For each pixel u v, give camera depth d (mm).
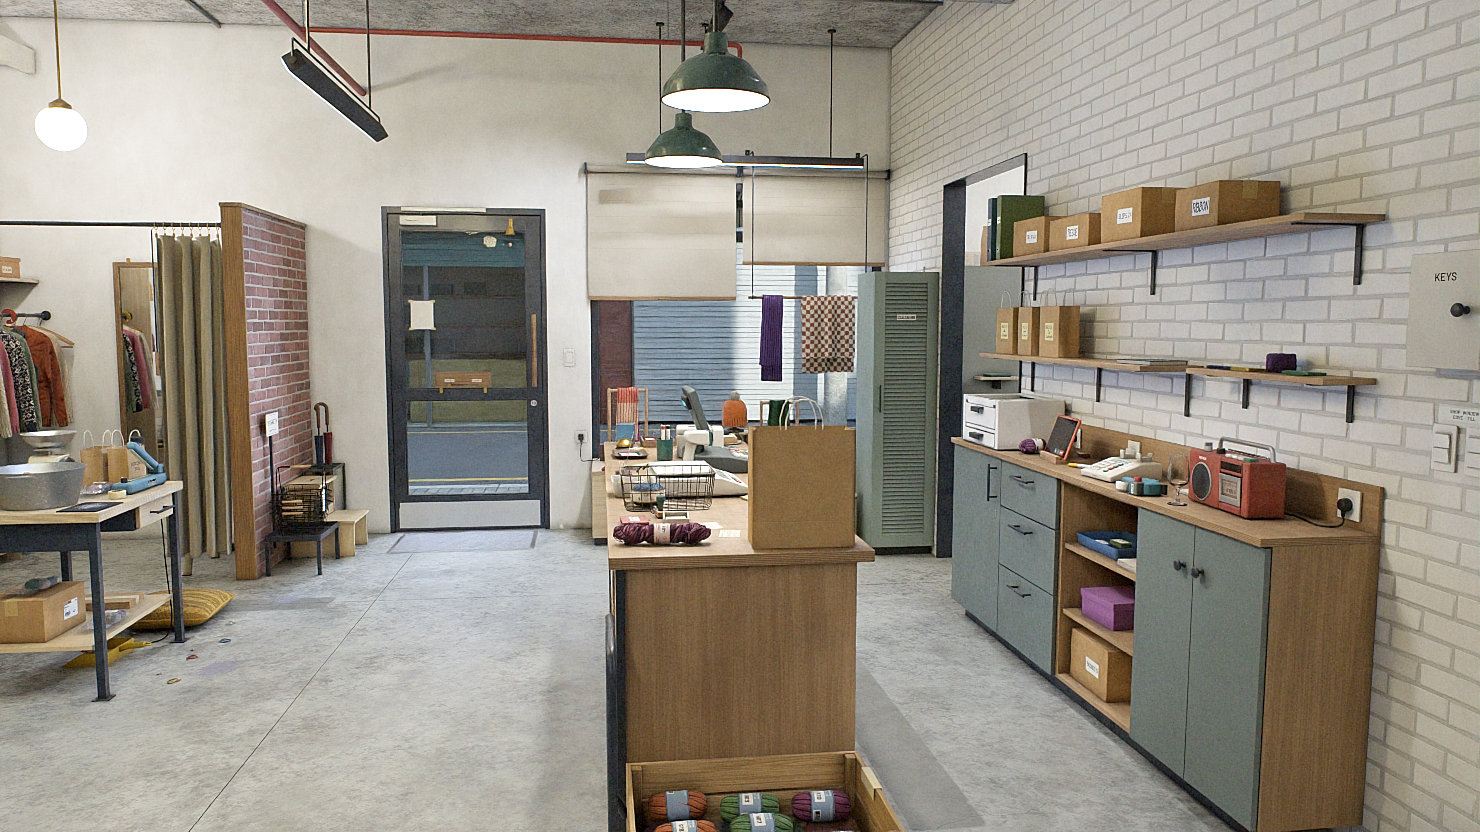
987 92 5469
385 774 3289
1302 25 3010
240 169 6722
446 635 4756
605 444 4718
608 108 7006
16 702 3890
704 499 3059
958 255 6193
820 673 2564
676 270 7138
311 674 4221
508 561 6233
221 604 5011
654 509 3081
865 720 3749
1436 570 2544
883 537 6366
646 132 7055
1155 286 3837
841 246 7280
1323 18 2921
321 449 6681
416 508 7080
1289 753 2744
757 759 2461
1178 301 3685
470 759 3406
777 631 2539
